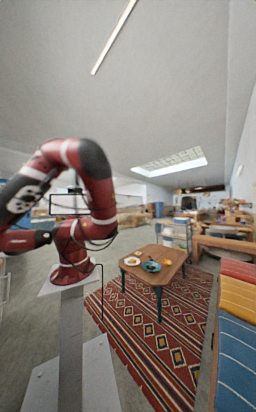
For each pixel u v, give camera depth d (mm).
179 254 1392
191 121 2336
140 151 3602
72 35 1149
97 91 1711
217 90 1710
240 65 1279
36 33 1134
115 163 4595
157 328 839
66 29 1110
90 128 2522
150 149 3479
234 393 383
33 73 1474
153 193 8769
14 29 1107
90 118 2235
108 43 1181
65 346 480
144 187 7969
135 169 5720
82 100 1854
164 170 6146
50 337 788
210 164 4790
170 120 2304
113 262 1834
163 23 1078
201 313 953
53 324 875
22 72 1462
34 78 1531
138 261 1197
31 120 2275
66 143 240
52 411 497
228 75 1387
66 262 494
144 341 759
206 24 1086
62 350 474
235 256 1720
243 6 899
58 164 297
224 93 1757
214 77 1536
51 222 4073
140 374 610
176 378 595
